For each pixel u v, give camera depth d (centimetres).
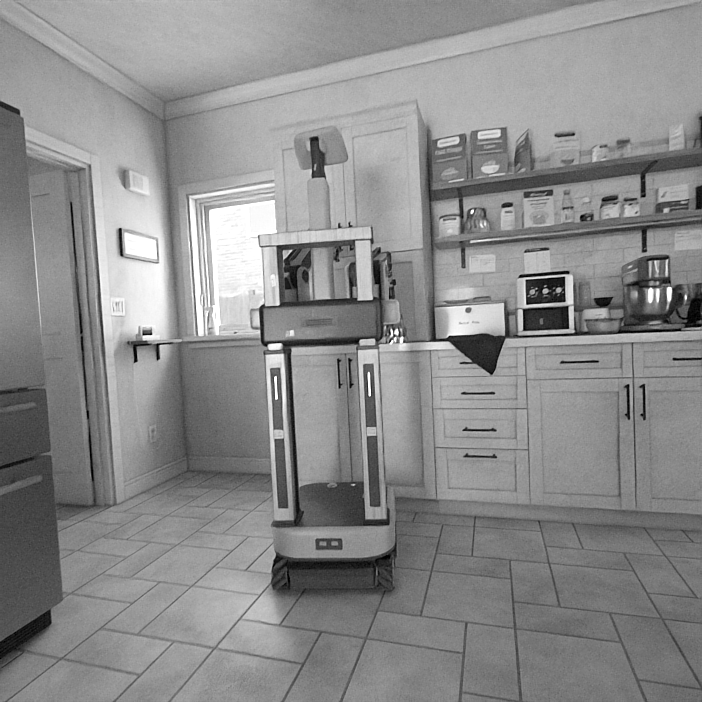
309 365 253.1
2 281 145.0
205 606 170.4
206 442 345.7
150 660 142.9
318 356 250.9
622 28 251.9
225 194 336.4
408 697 123.4
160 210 332.7
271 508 264.3
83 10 236.6
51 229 277.8
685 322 229.3
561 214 253.8
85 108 273.1
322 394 252.4
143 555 213.9
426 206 271.1
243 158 322.8
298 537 171.0
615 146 255.6
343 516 181.3
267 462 330.1
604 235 259.7
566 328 235.7
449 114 280.9
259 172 318.1
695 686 122.3
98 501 284.0
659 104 249.0
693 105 244.6
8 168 148.1
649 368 205.3
